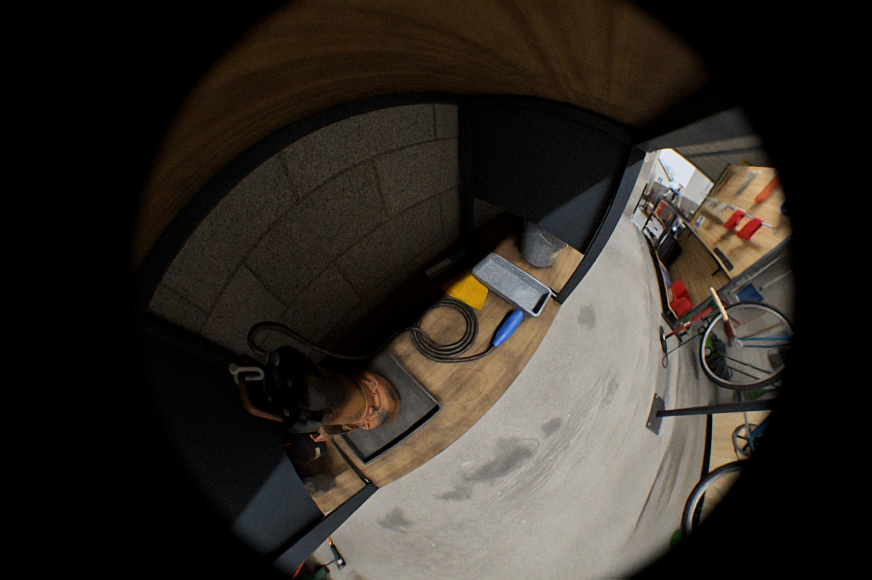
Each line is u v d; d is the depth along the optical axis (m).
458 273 0.732
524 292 0.667
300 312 0.360
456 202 0.684
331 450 0.255
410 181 0.456
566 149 0.271
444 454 0.423
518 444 0.434
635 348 0.578
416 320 0.601
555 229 0.493
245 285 0.146
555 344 0.688
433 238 0.723
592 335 0.688
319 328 0.455
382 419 0.311
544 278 0.710
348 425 0.288
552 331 0.727
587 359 0.619
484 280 0.647
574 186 0.340
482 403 0.443
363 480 0.205
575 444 0.364
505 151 0.409
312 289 0.376
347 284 0.493
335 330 0.529
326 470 0.175
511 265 0.693
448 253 0.801
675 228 1.500
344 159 0.248
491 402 0.443
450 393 0.465
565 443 0.385
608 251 1.074
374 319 0.614
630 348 0.589
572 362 0.625
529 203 0.501
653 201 3.338
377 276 0.591
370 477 0.222
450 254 0.797
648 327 0.631
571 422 0.448
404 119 0.272
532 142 0.325
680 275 0.542
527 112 0.246
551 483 0.248
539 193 0.447
